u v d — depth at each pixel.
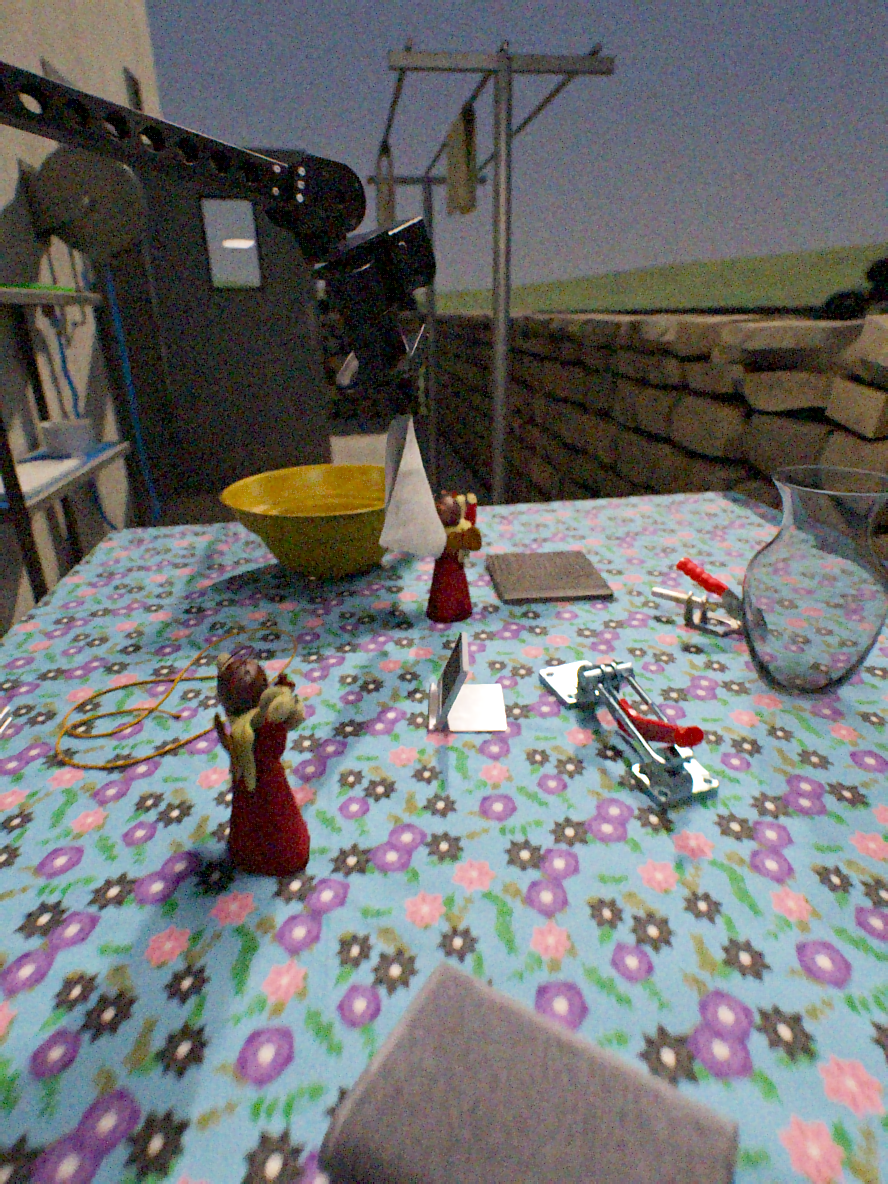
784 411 1.512
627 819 0.538
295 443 4.567
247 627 0.881
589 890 0.473
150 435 4.335
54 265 2.697
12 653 0.827
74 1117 0.346
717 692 0.709
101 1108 0.350
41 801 0.573
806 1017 0.386
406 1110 0.312
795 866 0.489
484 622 0.879
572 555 1.060
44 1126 0.343
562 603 0.929
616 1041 0.376
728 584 0.979
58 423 2.368
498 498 1.993
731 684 0.724
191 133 0.541
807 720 0.659
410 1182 0.287
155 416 4.297
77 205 2.529
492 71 1.616
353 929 0.448
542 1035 0.343
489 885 0.479
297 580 1.030
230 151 0.563
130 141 0.516
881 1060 0.364
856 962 0.418
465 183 2.127
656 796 0.549
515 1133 0.302
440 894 0.473
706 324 1.740
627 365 2.159
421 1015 0.354
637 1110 0.310
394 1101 0.316
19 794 0.582
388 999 0.402
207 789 0.583
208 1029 0.388
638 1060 0.366
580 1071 0.326
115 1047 0.379
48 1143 0.336
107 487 3.092
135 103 4.008
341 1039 0.381
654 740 0.586
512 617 0.891
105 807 0.564
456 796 0.567
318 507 1.169
